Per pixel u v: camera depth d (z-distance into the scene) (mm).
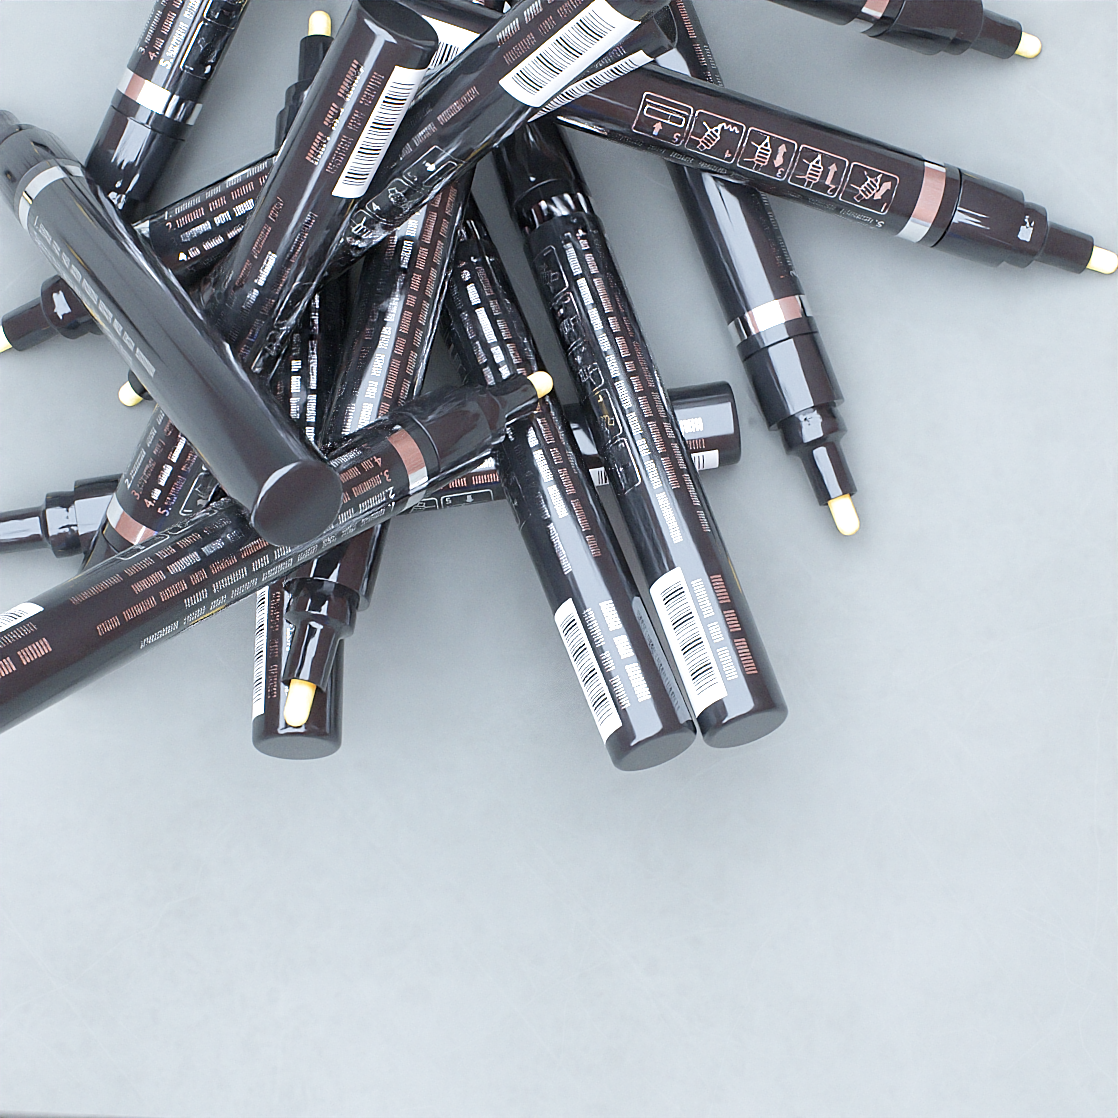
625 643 465
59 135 518
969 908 500
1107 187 518
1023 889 500
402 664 505
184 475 472
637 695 461
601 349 487
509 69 433
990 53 516
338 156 441
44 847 500
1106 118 520
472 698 504
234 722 503
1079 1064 496
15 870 499
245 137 518
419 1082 494
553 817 501
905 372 513
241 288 455
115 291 458
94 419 511
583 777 502
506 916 499
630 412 481
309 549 439
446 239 484
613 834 501
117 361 512
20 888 499
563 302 492
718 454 500
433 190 455
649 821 501
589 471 484
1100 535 509
